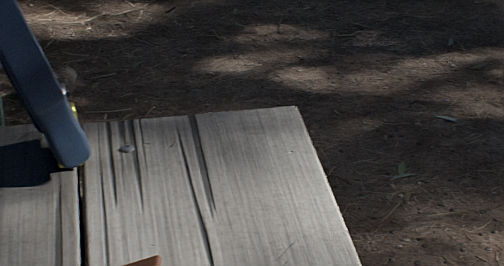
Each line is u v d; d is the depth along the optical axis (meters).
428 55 2.878
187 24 3.092
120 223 0.592
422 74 2.787
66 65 2.887
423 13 3.113
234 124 0.682
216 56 2.911
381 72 2.803
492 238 2.173
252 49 2.942
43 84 0.598
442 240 2.172
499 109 2.620
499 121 2.571
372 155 2.456
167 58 2.907
